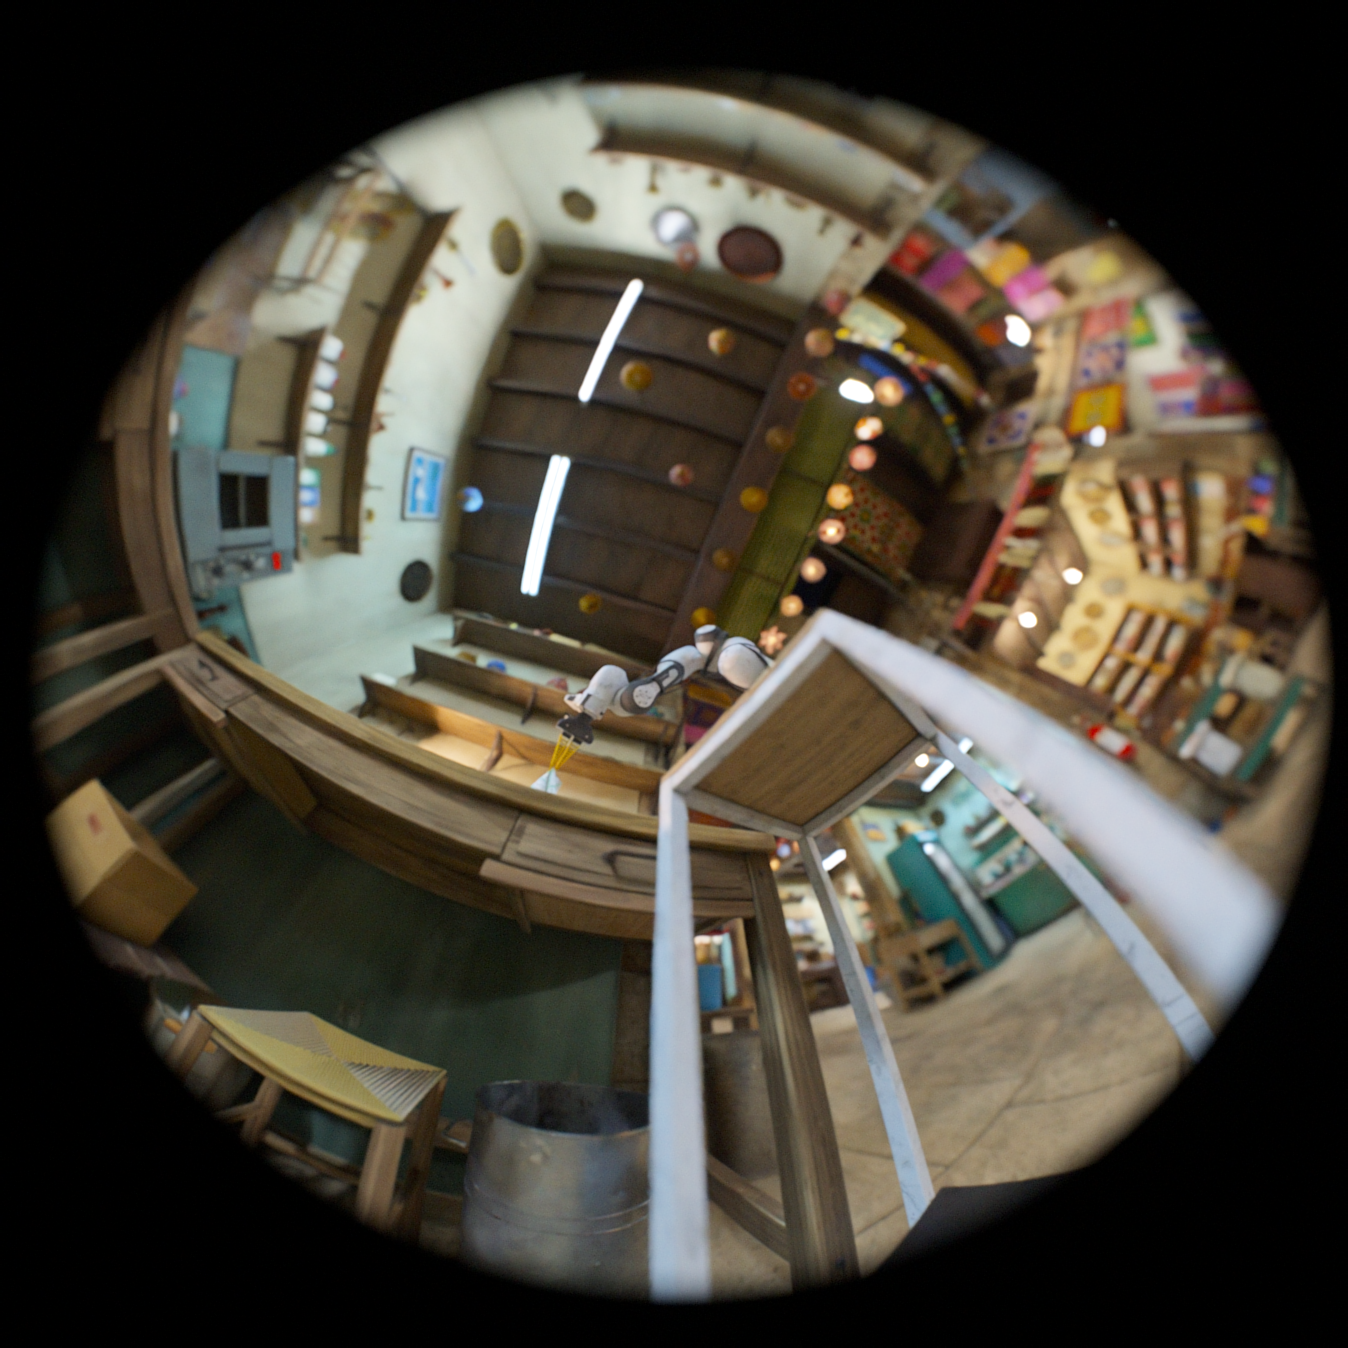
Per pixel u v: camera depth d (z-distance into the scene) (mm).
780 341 1178
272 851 309
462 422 1290
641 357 1313
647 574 2228
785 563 2080
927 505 3165
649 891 361
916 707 350
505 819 380
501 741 1069
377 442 811
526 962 484
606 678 811
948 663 2664
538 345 1171
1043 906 1375
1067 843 878
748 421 1603
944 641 2772
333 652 1070
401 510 1239
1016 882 1833
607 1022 410
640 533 2057
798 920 4349
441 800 353
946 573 2564
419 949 384
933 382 2043
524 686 1362
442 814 334
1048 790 66
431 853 548
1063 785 61
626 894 348
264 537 355
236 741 218
